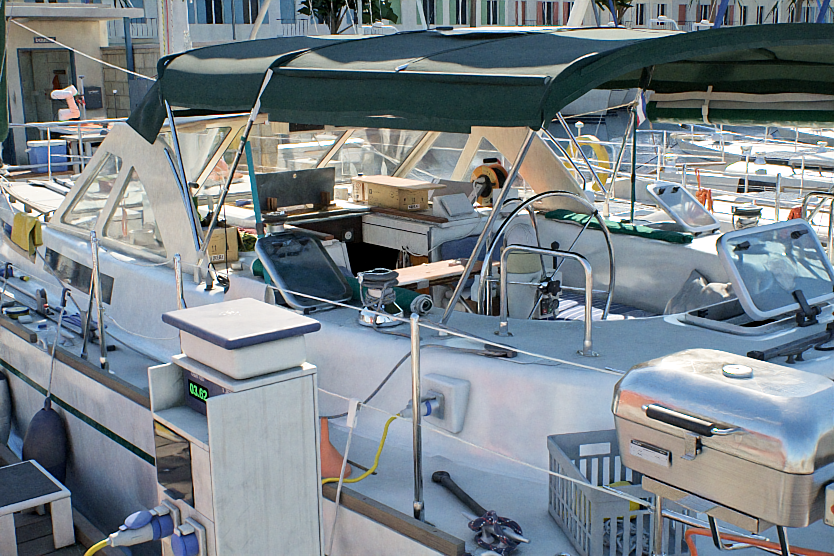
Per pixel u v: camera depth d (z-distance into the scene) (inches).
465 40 169.08
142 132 201.75
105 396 168.89
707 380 72.20
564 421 127.69
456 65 137.99
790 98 198.69
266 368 86.69
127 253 213.43
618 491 94.61
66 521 151.22
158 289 190.94
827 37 146.30
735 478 69.25
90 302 175.40
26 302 226.22
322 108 155.29
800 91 196.78
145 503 163.64
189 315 91.17
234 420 84.95
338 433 145.04
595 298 226.09
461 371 135.96
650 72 226.18
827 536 111.59
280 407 87.60
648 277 216.38
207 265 186.44
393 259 348.57
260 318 89.59
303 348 88.79
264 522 88.44
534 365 131.34
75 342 195.21
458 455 135.25
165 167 200.09
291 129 234.89
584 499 106.07
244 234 227.76
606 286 226.45
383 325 150.83
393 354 143.43
